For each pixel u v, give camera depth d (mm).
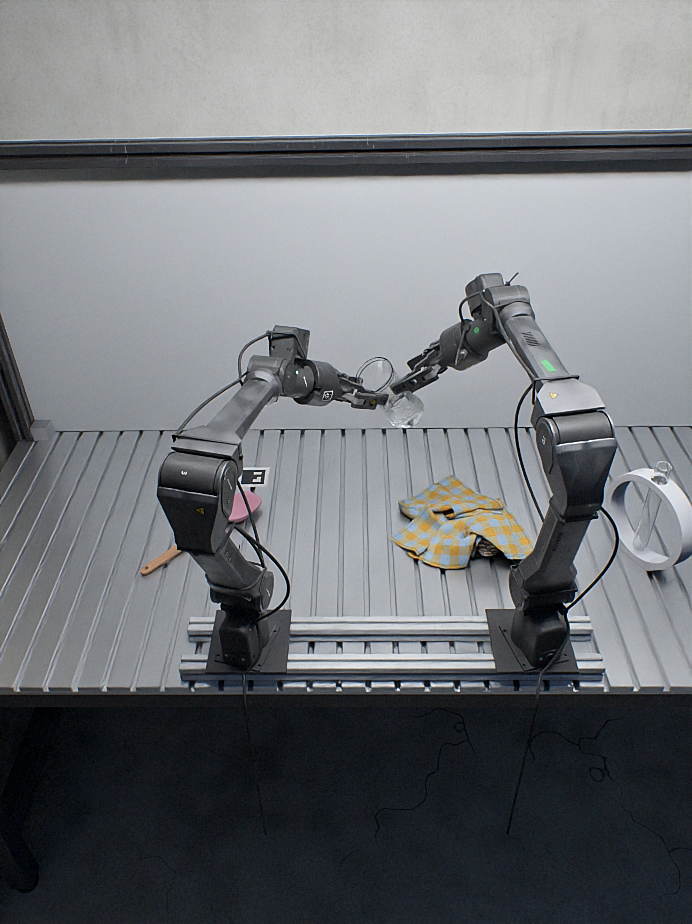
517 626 1191
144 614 1333
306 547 1457
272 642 1229
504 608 1329
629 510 1523
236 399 1049
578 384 993
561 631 1144
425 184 1421
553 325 1595
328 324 1601
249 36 1380
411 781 1886
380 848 1758
